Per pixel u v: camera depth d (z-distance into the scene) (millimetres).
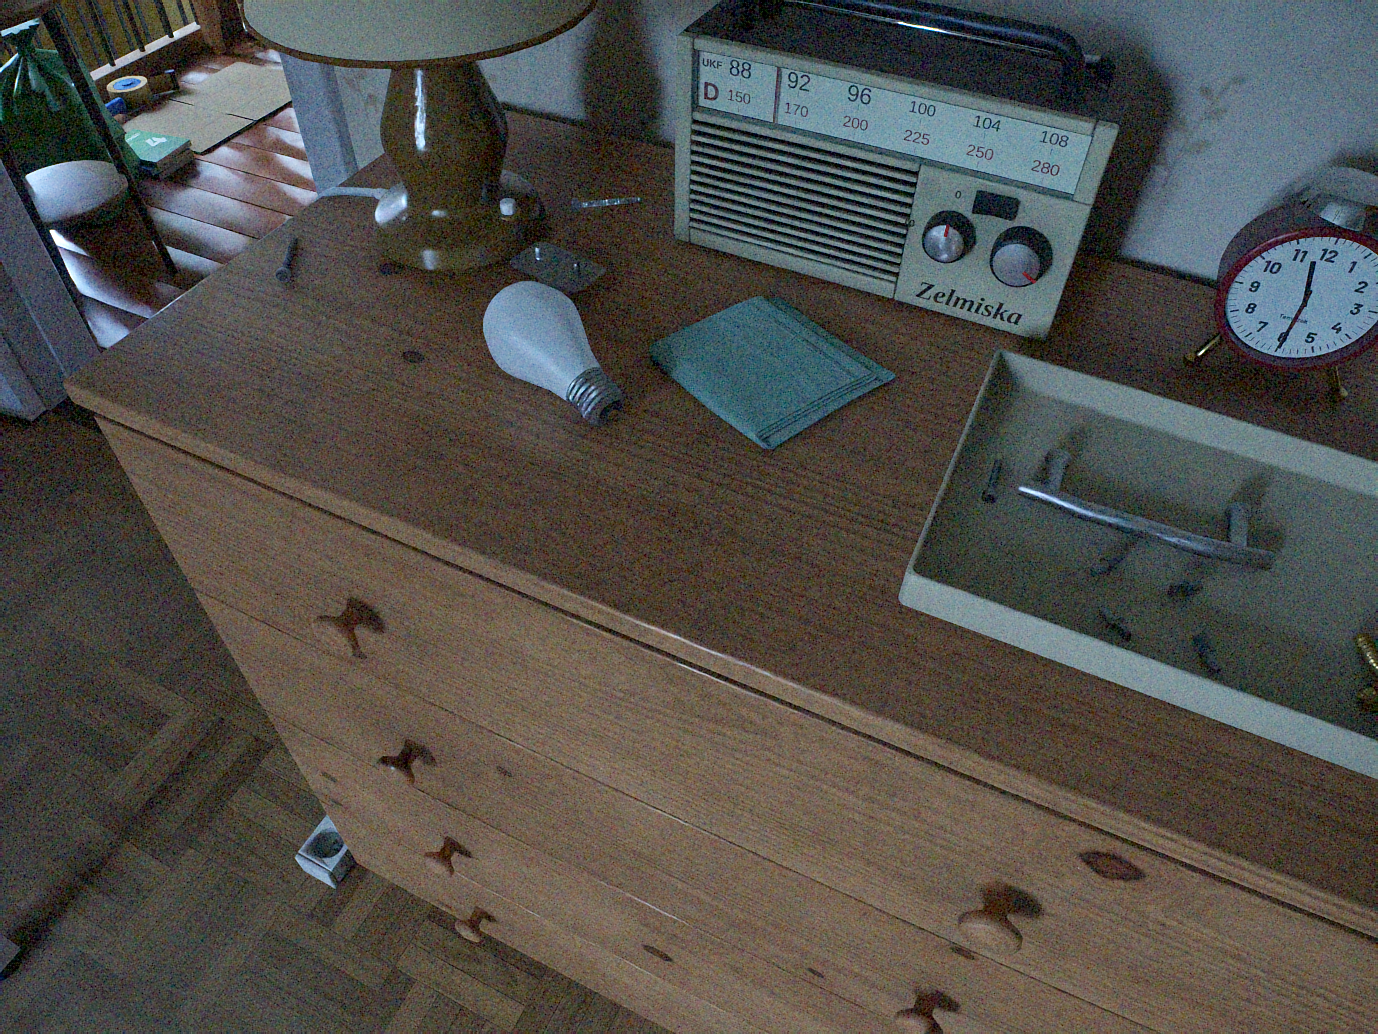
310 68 890
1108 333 613
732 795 542
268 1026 1047
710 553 484
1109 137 498
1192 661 439
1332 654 442
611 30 747
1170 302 638
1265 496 512
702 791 555
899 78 530
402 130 596
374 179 733
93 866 1165
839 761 465
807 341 589
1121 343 606
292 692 773
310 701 767
